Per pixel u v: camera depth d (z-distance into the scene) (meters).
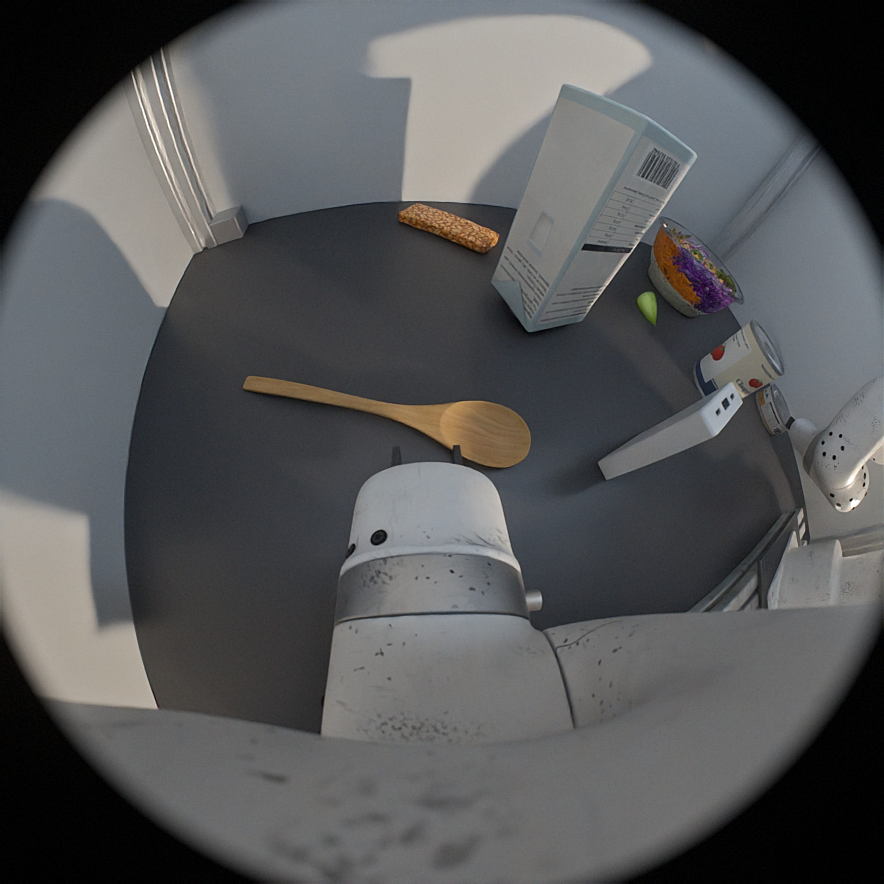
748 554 0.207
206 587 0.145
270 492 0.176
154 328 0.196
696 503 0.218
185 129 0.104
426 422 0.193
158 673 0.106
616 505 0.206
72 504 0.089
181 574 0.143
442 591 0.078
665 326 0.301
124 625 0.104
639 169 0.088
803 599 0.104
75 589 0.070
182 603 0.135
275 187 0.238
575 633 0.070
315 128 0.181
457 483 0.127
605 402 0.237
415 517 0.112
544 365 0.240
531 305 0.215
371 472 0.191
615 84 0.126
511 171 0.280
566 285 0.183
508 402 0.222
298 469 0.184
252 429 0.188
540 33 0.082
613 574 0.186
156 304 0.193
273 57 0.077
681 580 0.190
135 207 0.115
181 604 0.135
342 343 0.221
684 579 0.190
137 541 0.141
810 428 0.183
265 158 0.194
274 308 0.226
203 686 0.115
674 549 0.199
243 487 0.174
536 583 0.179
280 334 0.218
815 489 0.240
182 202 0.176
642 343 0.277
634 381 0.253
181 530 0.154
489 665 0.063
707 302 0.266
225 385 0.196
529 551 0.186
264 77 0.096
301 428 0.194
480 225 0.309
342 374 0.212
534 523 0.193
